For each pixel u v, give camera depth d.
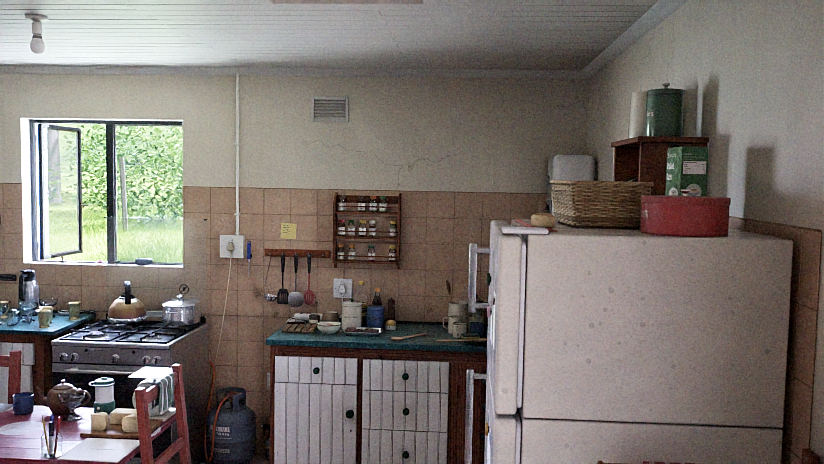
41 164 5.205
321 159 4.916
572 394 1.749
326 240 4.949
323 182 4.926
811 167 1.666
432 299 4.927
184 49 4.189
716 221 1.746
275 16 3.259
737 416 1.725
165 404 3.267
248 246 4.954
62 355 4.344
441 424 4.376
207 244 5.009
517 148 4.821
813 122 1.662
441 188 4.874
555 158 4.355
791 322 1.743
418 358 4.380
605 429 1.749
